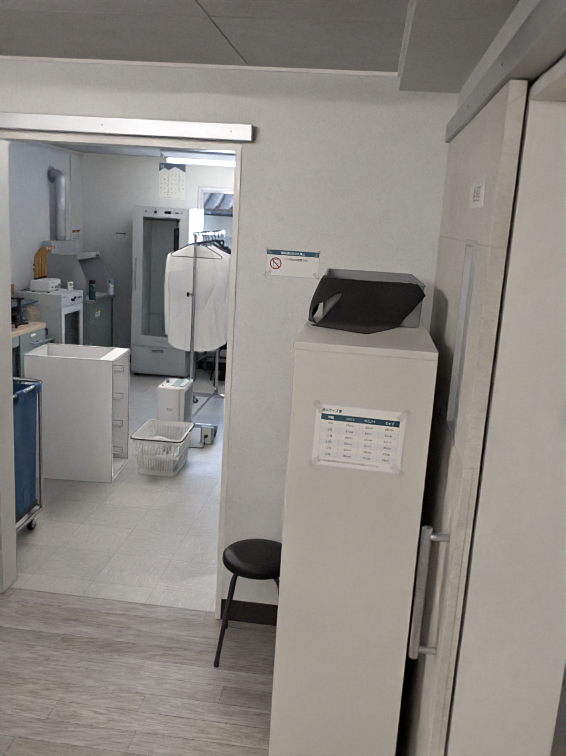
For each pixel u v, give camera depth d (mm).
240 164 2915
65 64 2920
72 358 4731
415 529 1801
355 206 2903
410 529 1803
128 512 4457
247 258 2997
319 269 2972
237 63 2795
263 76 2841
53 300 6881
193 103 2894
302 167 2896
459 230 1961
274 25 2202
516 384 1487
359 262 2947
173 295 5908
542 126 1380
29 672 2889
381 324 2063
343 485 1799
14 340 5668
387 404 1744
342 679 1911
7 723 2600
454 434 1700
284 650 1914
